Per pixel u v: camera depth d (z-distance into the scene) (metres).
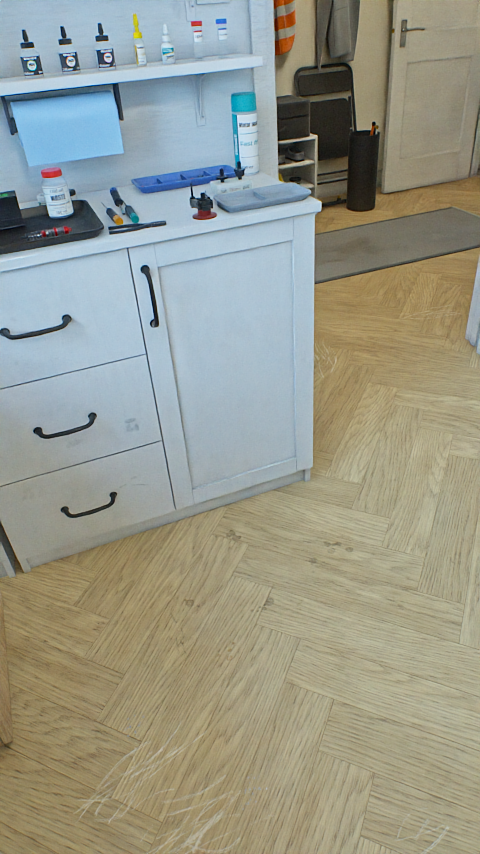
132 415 1.444
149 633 1.431
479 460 1.873
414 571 1.534
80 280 1.219
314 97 3.982
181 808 1.115
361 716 1.236
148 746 1.212
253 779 1.149
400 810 1.089
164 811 1.112
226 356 1.465
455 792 1.108
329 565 1.567
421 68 3.941
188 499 1.664
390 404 2.154
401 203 4.137
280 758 1.178
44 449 1.401
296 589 1.511
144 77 1.307
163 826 1.092
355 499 1.764
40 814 1.120
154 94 1.465
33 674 1.361
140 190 1.459
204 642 1.402
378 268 3.190
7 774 1.184
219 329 1.416
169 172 1.579
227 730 1.229
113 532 1.667
